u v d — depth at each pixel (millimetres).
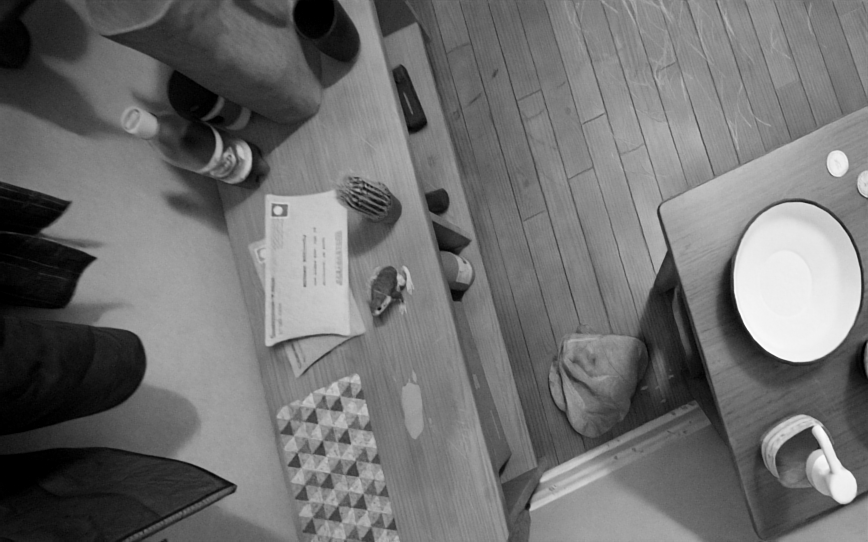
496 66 1371
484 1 1387
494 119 1359
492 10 1385
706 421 1157
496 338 1220
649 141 1342
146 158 807
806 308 496
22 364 425
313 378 853
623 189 1333
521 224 1333
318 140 887
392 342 854
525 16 1380
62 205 605
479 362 1200
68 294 595
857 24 1353
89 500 464
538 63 1368
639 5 1374
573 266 1320
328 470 836
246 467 823
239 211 881
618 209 1329
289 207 853
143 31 591
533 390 1296
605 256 1320
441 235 1096
